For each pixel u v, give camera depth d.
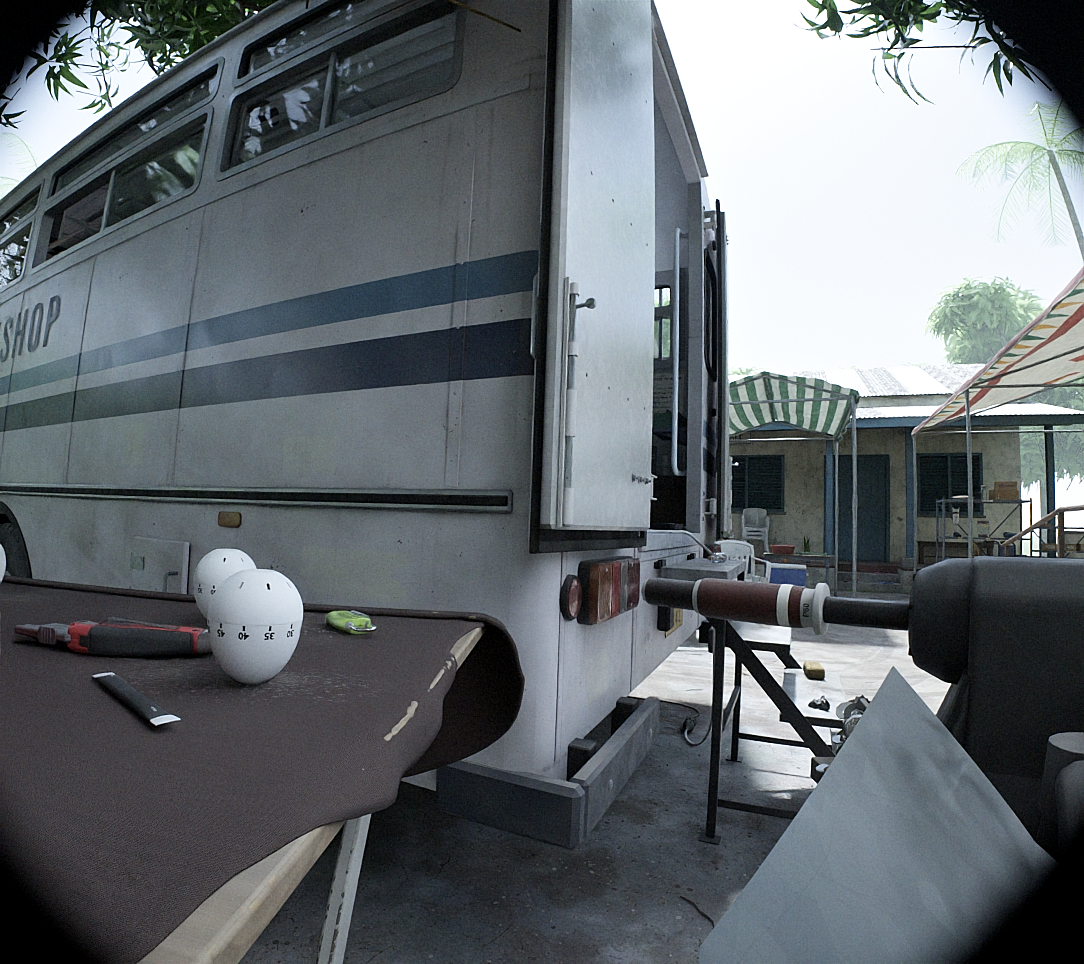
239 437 1.451
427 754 0.626
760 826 1.747
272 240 1.467
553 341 0.980
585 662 1.237
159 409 1.630
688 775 2.154
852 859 0.073
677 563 2.029
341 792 0.213
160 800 0.190
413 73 1.958
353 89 2.372
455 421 1.158
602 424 1.126
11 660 0.332
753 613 0.476
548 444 0.968
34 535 1.966
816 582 9.496
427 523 1.171
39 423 2.018
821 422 7.554
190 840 0.167
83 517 1.793
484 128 1.196
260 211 1.505
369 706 0.313
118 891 0.134
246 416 1.446
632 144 1.303
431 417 1.189
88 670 0.335
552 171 1.011
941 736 0.140
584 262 1.058
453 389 1.167
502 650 0.621
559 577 1.104
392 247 1.277
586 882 1.449
